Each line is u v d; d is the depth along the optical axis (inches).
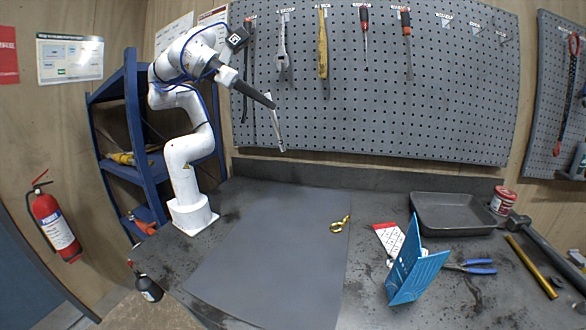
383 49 20.66
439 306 8.35
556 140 11.45
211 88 32.22
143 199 42.36
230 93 29.68
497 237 12.41
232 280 12.95
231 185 31.19
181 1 27.06
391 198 25.49
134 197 39.15
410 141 23.69
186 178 17.89
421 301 9.41
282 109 28.01
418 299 9.68
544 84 10.46
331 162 30.15
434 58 18.50
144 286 29.67
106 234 28.50
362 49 21.58
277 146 30.34
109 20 21.02
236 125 31.37
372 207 23.68
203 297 10.79
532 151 14.85
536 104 12.66
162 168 23.09
